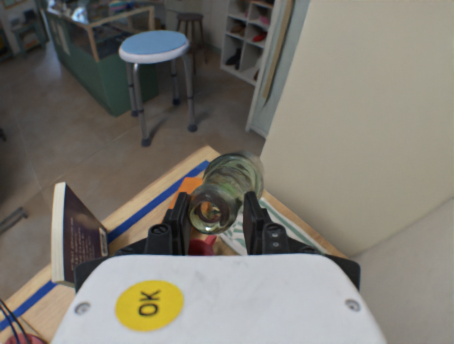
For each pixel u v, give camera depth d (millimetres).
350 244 547
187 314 52
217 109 2077
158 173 1593
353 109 348
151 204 578
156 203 581
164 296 57
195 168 660
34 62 2605
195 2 2315
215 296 58
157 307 53
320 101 389
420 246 296
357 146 384
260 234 115
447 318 143
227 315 51
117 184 1503
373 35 245
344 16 258
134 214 555
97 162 1593
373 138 348
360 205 454
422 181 309
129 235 523
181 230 117
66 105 1970
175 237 111
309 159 496
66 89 2142
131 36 1328
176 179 633
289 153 532
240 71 2398
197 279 66
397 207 379
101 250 438
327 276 66
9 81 2282
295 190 595
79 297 55
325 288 61
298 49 353
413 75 235
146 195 593
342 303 54
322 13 278
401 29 209
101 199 1420
